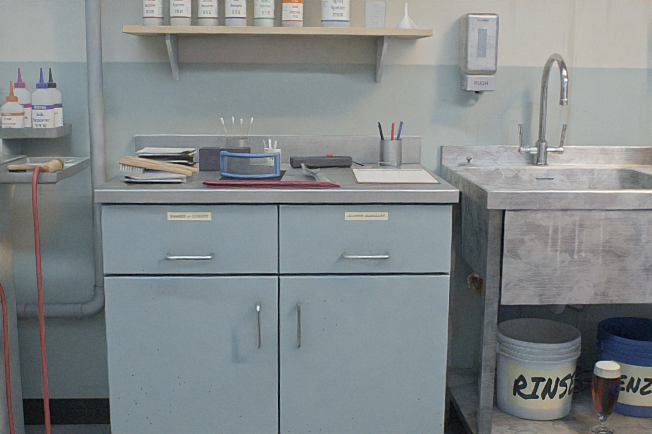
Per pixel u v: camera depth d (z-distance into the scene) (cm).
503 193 206.4
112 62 255.4
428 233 209.7
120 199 202.2
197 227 205.8
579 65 264.4
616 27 262.9
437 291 212.6
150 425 214.4
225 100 259.6
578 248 210.8
